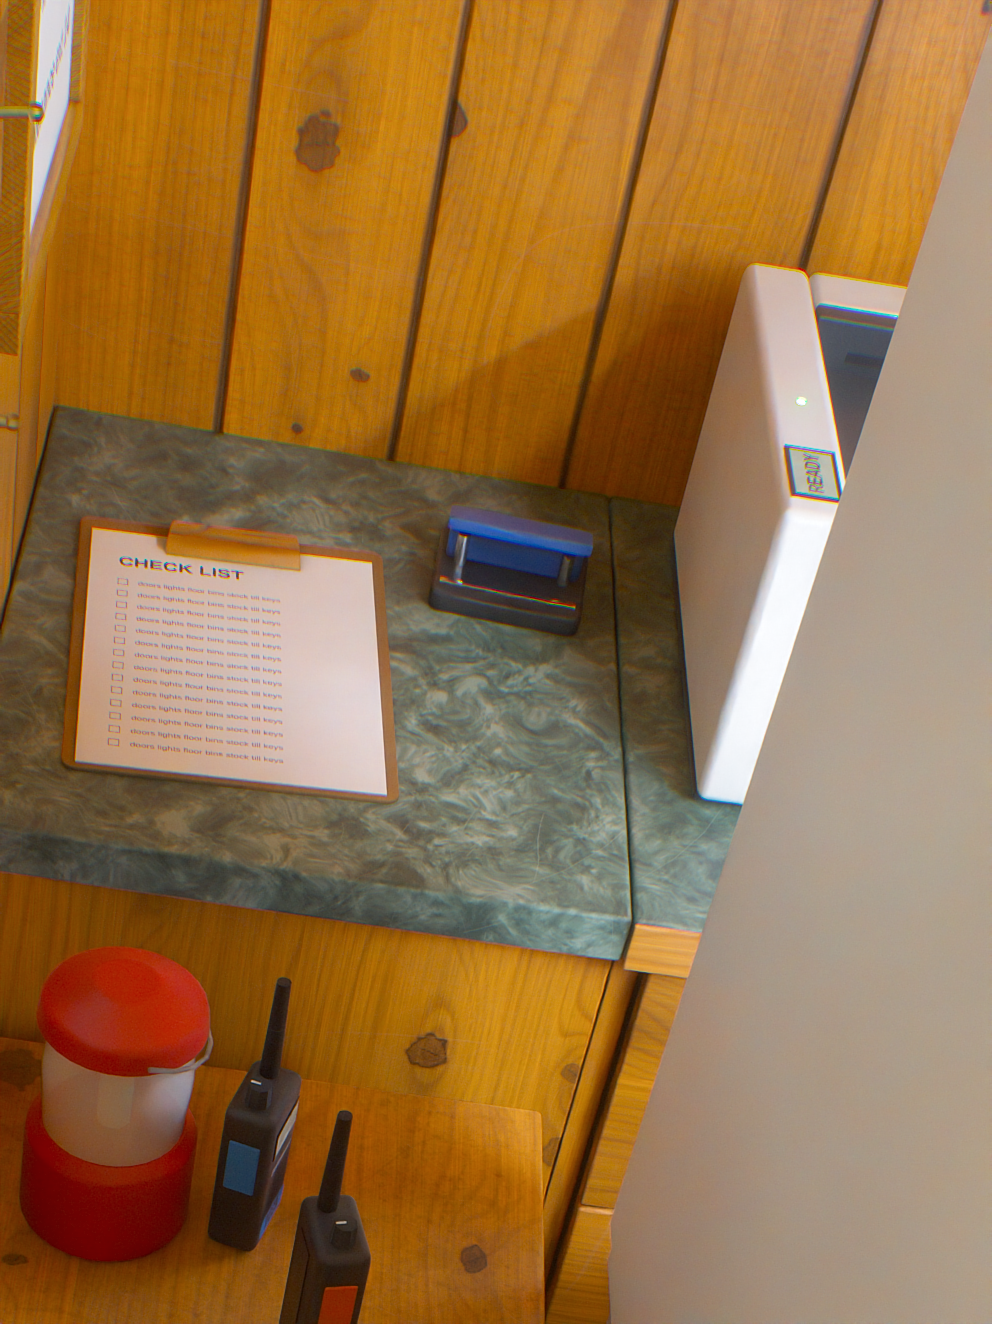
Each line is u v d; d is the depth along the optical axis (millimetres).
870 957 1100
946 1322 933
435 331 1961
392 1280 1623
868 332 1804
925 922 1025
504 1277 1641
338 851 1665
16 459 1767
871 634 1171
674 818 1753
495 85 1831
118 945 1731
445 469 2043
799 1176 1172
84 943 1730
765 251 1911
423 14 1798
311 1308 1492
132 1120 1514
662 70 1820
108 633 1791
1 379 1605
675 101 1835
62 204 1878
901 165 1864
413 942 1721
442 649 1855
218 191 1890
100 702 1731
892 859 1085
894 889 1076
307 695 1778
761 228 1898
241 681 1777
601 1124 1821
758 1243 1234
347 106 1844
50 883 1694
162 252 1924
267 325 1962
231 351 1978
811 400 1703
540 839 1711
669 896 1689
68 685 1742
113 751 1695
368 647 1833
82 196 1896
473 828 1707
